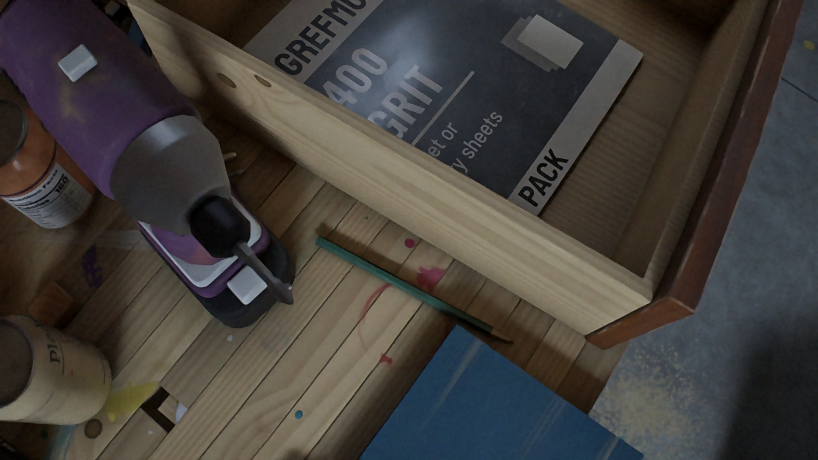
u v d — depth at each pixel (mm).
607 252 471
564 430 409
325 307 467
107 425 432
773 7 407
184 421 433
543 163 495
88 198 482
